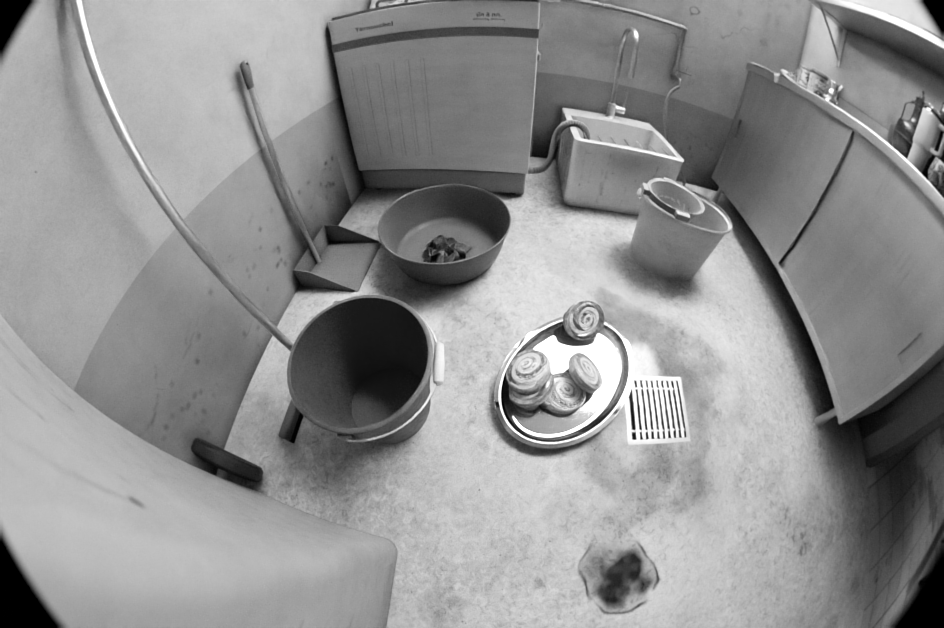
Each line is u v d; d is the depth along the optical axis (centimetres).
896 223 25.7
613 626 35.4
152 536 5.8
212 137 50.5
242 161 63.4
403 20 76.5
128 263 34.0
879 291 34.9
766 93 75.6
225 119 52.7
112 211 27.9
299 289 99.8
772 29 62.5
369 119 109.0
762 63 80.7
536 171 134.1
